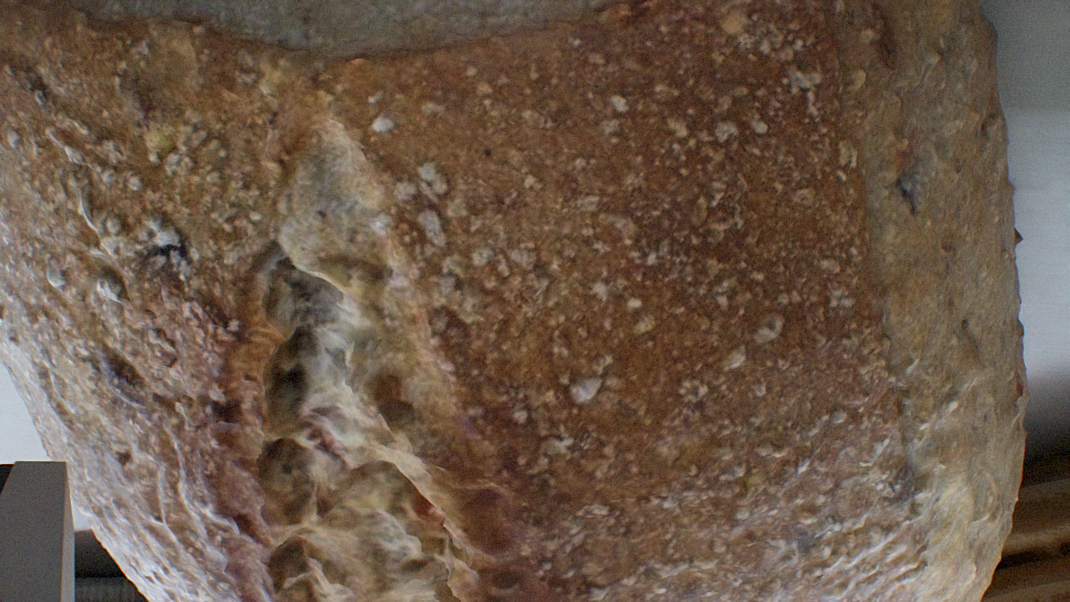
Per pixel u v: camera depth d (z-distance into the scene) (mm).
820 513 360
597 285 326
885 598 385
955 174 342
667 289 327
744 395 339
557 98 317
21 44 341
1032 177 420
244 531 355
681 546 352
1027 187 422
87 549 548
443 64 318
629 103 317
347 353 337
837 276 335
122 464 365
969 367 364
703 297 329
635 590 356
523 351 331
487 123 319
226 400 344
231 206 333
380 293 332
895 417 354
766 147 322
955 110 341
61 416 370
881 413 352
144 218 338
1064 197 423
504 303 328
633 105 317
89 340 353
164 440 356
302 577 363
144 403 353
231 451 348
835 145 325
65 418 369
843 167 327
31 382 372
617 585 354
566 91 317
